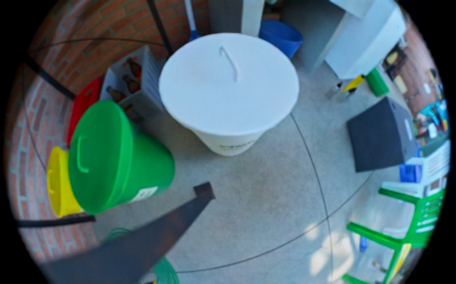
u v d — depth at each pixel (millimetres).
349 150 558
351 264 347
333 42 406
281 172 546
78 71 392
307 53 609
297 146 573
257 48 265
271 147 575
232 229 491
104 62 499
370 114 380
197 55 261
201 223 500
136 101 458
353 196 490
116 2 200
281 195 522
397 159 213
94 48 359
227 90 232
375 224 404
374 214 430
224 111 221
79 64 359
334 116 612
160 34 550
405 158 166
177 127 608
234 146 357
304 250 441
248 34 359
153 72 571
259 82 236
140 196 331
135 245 66
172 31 575
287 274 407
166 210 514
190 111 221
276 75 241
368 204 460
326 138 579
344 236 431
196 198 290
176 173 555
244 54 258
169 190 536
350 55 460
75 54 276
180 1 392
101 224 472
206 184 537
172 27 548
